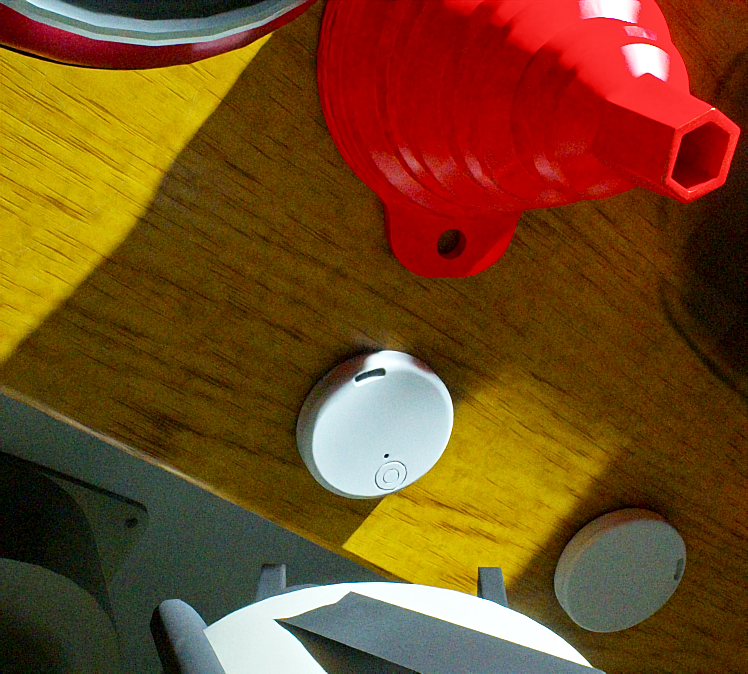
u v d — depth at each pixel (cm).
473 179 22.1
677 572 33.6
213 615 54.1
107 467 48.6
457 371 28.5
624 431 31.4
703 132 18.8
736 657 37.3
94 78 22.3
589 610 32.8
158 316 25.0
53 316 24.1
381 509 29.6
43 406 25.0
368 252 26.1
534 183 21.4
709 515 34.0
